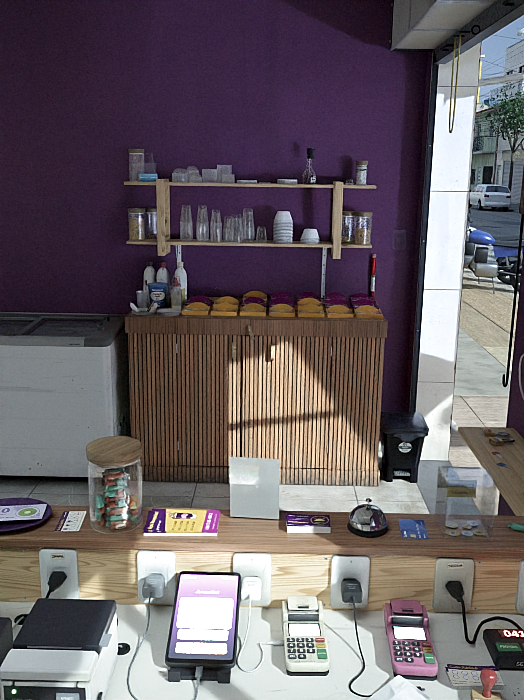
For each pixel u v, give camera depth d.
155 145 4.444
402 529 1.547
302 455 4.299
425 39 3.813
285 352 4.151
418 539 1.507
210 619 1.390
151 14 4.272
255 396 4.199
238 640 1.416
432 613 1.512
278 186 4.291
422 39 3.814
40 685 1.140
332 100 4.363
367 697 1.268
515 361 2.627
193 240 4.489
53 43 4.319
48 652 1.177
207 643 1.345
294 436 4.269
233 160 4.456
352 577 1.492
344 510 4.012
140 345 4.158
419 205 4.448
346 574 1.491
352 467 4.310
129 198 4.521
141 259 4.608
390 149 4.423
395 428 4.269
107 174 4.490
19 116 4.420
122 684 1.291
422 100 4.353
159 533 1.506
